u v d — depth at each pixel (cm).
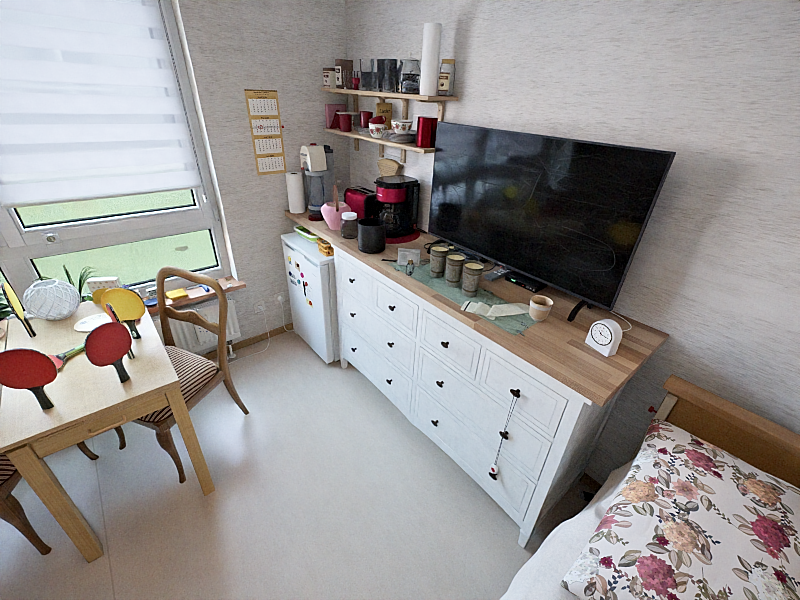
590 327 144.1
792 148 105.2
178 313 196.9
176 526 167.3
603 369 122.5
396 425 220.8
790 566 85.7
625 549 90.6
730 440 127.2
